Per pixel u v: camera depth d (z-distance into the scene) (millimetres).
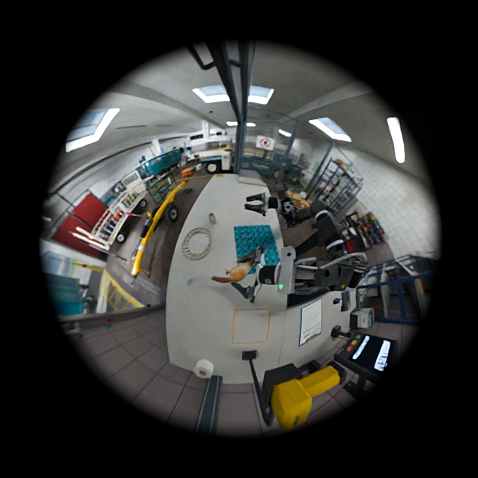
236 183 855
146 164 1496
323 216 320
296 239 1683
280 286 127
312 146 2388
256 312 335
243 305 352
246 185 847
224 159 2348
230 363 146
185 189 2257
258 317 320
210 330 261
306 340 198
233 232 545
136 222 1531
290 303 1031
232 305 349
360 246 1197
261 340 243
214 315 310
